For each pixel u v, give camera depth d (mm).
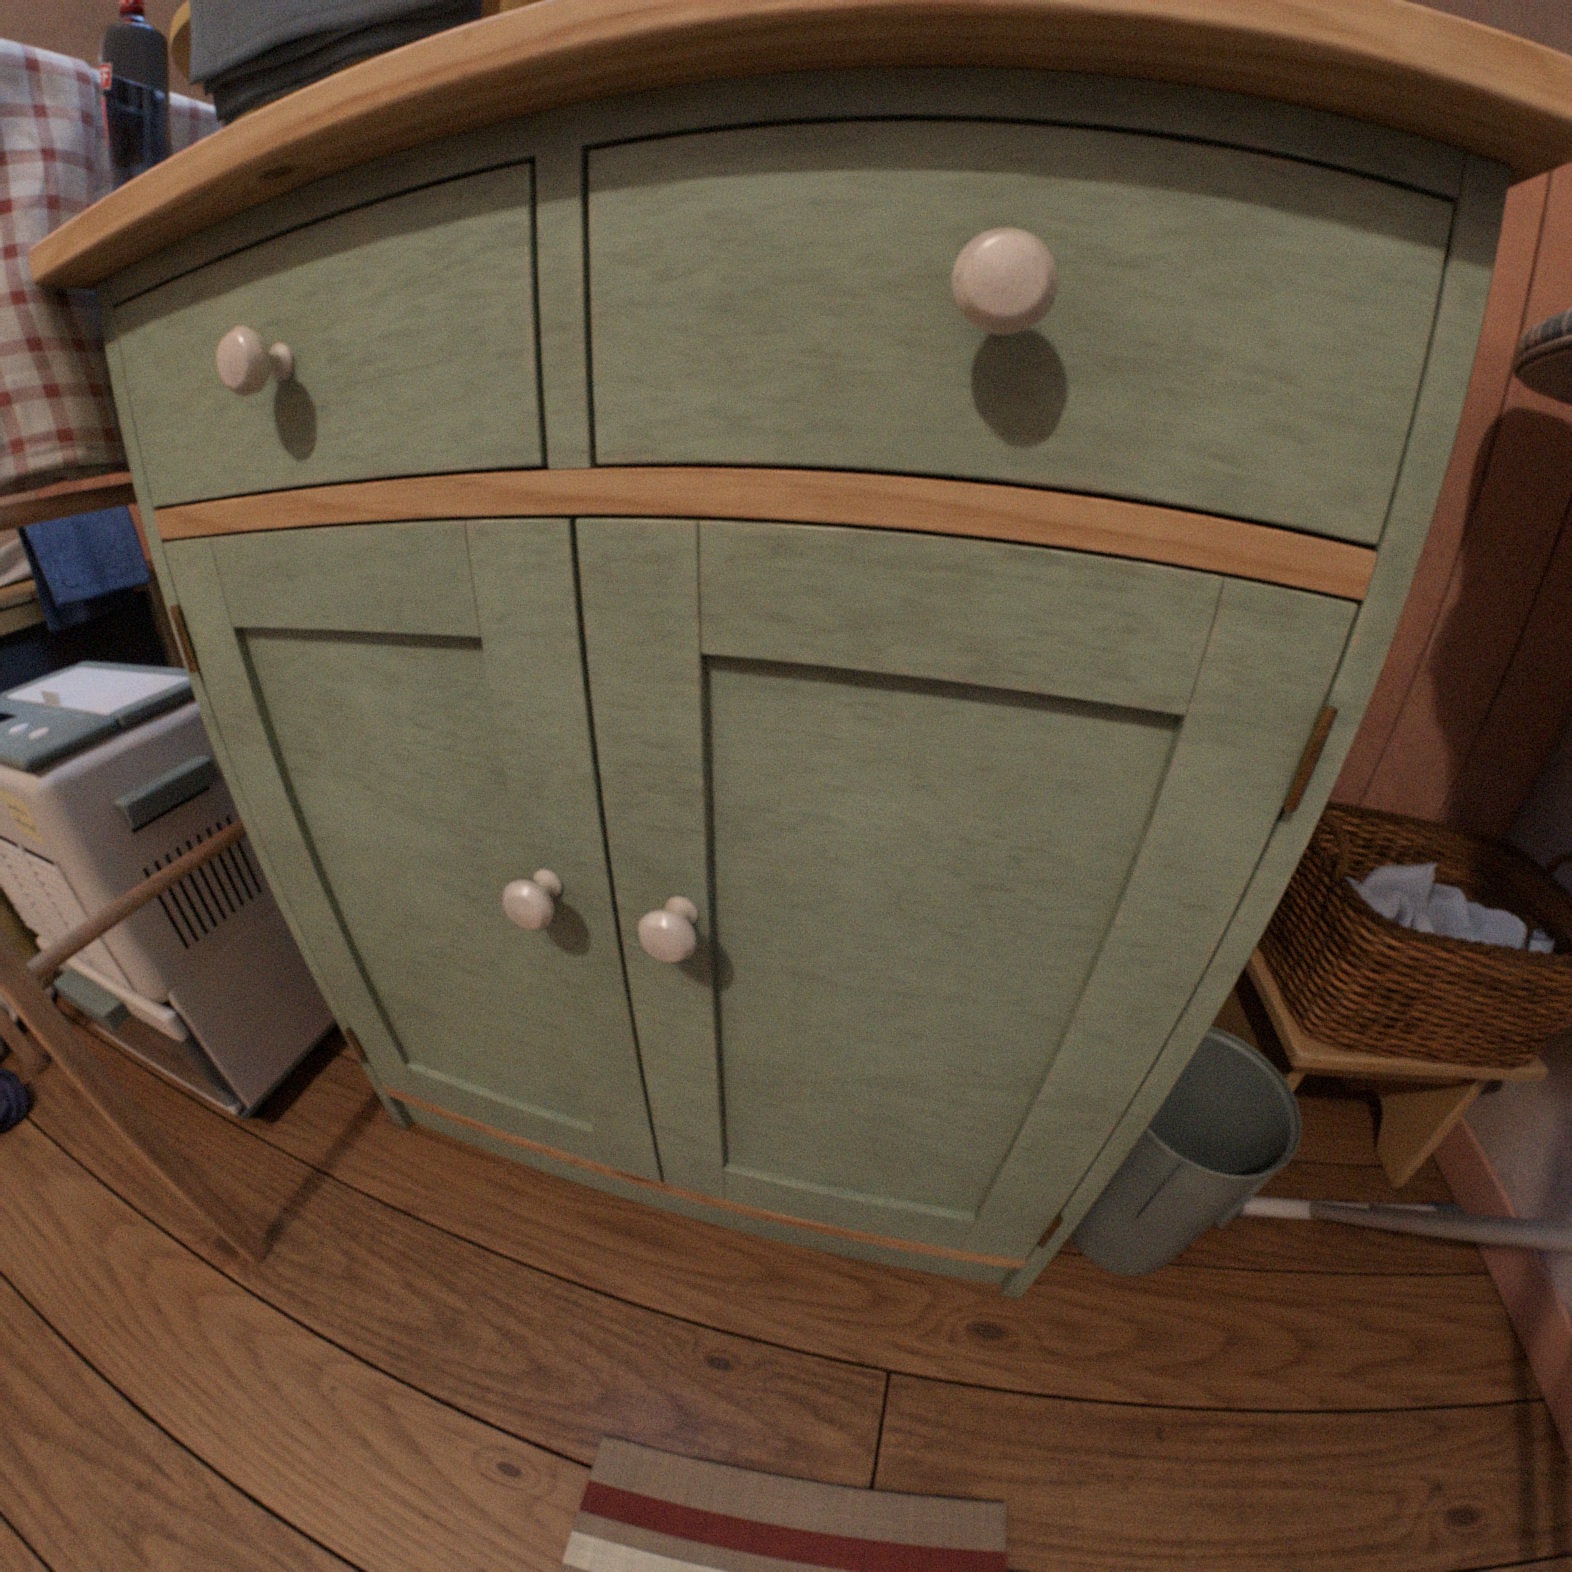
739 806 348
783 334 225
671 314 229
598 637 309
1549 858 552
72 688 527
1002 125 170
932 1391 481
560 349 245
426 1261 556
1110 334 198
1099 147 166
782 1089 463
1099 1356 496
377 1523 348
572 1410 454
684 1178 557
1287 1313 504
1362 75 115
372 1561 323
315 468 296
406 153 209
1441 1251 524
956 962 365
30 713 463
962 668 275
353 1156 646
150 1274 476
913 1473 420
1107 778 291
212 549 340
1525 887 536
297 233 233
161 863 511
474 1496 382
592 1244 595
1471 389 433
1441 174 135
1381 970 465
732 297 221
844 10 140
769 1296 560
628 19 149
